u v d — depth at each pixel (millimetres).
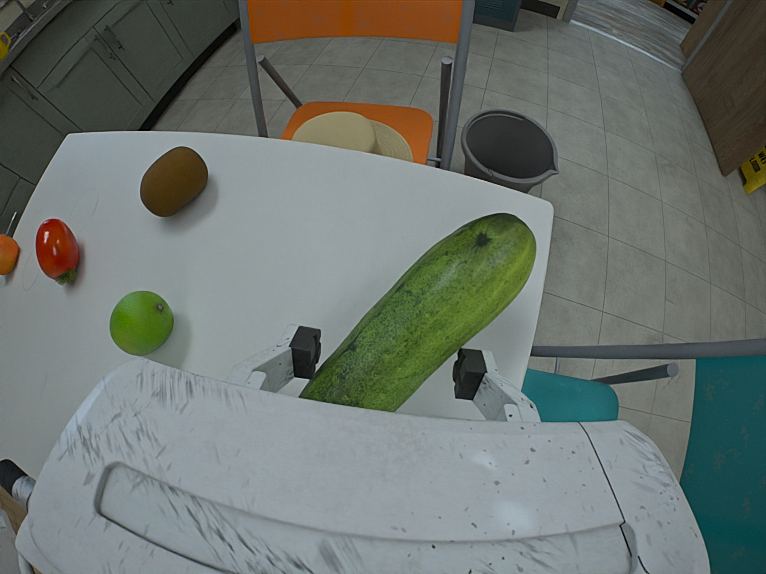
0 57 376
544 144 783
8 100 484
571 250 969
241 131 1225
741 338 806
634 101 1164
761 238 910
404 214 222
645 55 1298
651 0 1608
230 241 228
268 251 222
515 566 50
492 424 86
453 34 407
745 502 142
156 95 1210
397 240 217
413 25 415
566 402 449
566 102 1162
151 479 56
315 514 57
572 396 451
